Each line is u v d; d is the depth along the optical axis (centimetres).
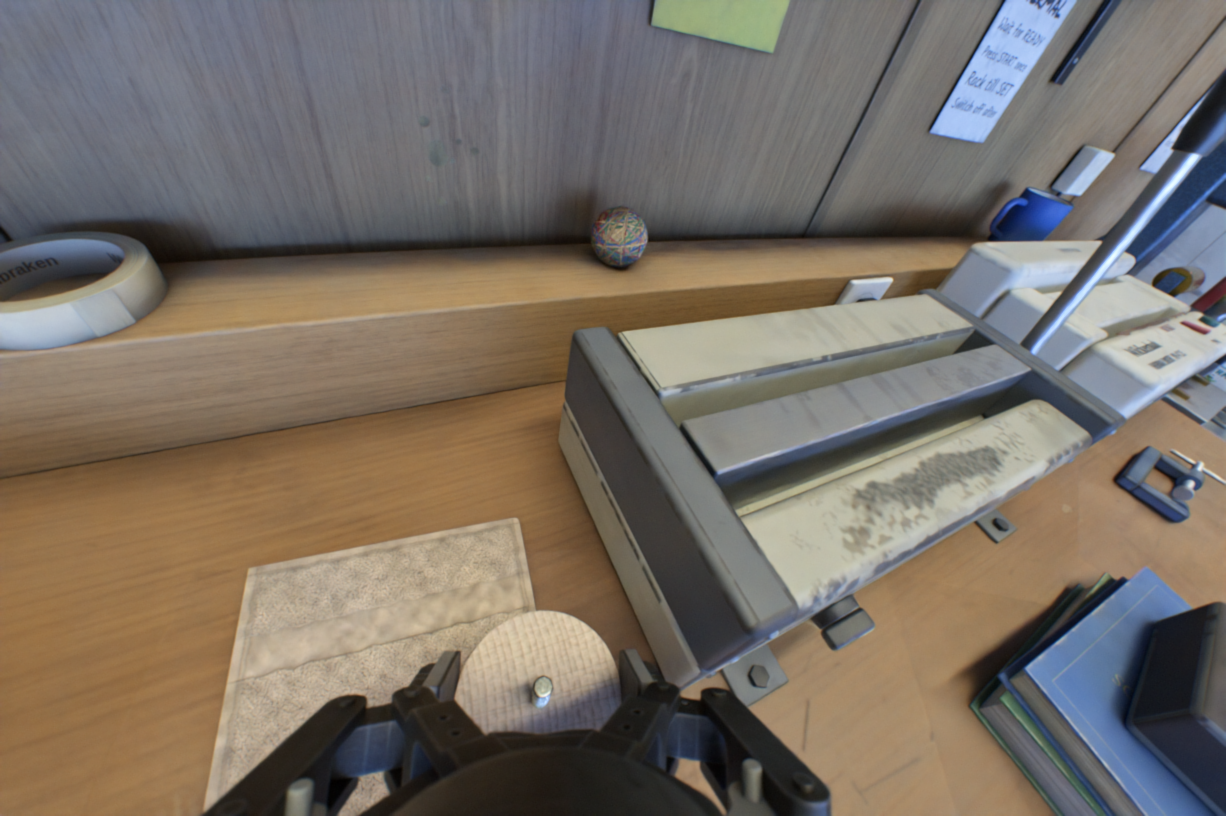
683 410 27.7
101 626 22.4
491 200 39.3
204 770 19.4
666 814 5.9
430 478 32.8
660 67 36.9
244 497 29.1
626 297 38.4
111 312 24.0
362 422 35.3
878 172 57.3
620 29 33.7
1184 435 58.7
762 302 47.2
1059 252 53.2
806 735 24.9
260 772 9.1
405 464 33.2
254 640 23.1
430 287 33.4
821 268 50.3
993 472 27.8
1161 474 50.6
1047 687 24.2
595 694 17.5
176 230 31.1
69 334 23.0
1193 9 59.3
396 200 36.0
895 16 42.0
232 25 25.0
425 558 28.0
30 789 17.6
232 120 28.1
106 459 28.8
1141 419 59.6
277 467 31.1
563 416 33.5
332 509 29.7
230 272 30.4
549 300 35.2
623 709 12.0
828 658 28.3
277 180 31.6
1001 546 37.8
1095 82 62.3
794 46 40.2
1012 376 35.0
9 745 18.4
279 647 23.1
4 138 24.0
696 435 23.4
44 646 21.3
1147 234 75.6
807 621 29.9
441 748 9.7
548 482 34.4
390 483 31.9
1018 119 61.2
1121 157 82.9
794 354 30.6
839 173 53.9
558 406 40.6
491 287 34.9
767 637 17.3
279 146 30.2
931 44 46.0
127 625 22.7
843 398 28.3
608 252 38.3
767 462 23.8
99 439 27.6
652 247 45.8
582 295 36.5
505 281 35.9
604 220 37.6
